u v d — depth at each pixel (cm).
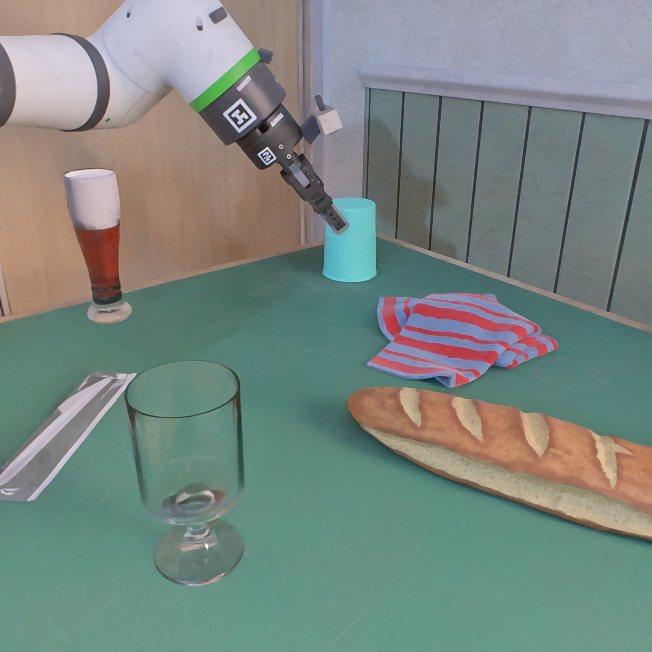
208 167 124.2
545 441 46.5
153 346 70.3
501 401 60.5
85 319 76.6
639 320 101.6
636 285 100.5
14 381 63.4
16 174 103.5
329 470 51.1
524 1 103.3
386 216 140.5
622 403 60.3
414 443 51.0
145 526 45.4
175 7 70.4
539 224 111.1
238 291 84.7
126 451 53.2
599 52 96.2
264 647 36.7
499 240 118.6
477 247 123.0
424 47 121.3
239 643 36.9
